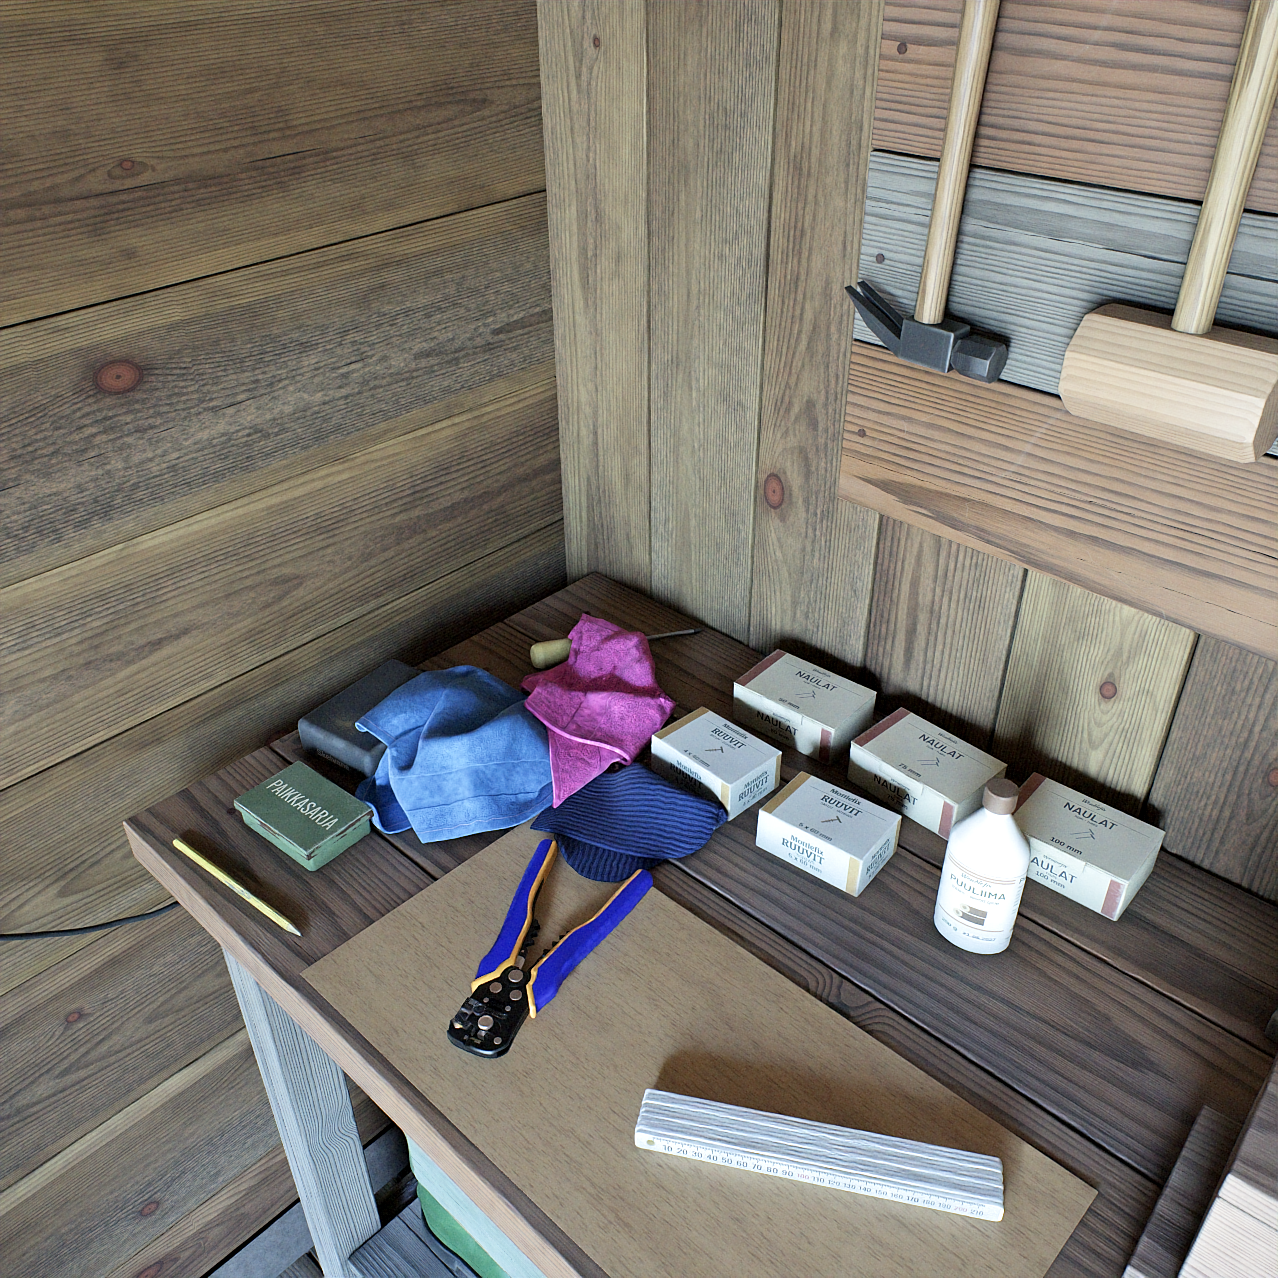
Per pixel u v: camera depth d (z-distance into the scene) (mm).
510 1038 843
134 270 939
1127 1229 737
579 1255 726
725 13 976
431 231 1139
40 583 989
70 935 1074
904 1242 729
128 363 964
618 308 1210
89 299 929
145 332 964
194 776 1177
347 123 1025
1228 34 714
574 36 1099
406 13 1026
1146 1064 836
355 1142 1348
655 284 1160
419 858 1015
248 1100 1423
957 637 1082
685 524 1278
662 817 1027
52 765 1070
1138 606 917
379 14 1008
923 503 1019
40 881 1093
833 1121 799
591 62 1098
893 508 1044
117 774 1109
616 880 984
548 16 1111
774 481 1160
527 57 1137
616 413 1281
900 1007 880
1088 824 977
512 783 1057
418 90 1063
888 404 1001
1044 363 886
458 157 1123
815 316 1042
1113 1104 810
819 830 978
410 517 1256
